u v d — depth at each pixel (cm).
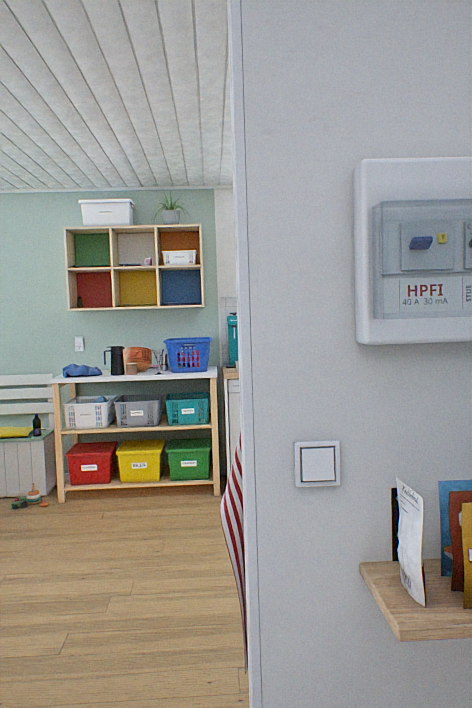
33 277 479.2
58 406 430.1
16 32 214.8
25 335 481.9
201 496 440.3
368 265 81.3
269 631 89.8
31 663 233.9
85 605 279.3
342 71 85.0
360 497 89.2
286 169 85.5
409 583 78.6
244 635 133.7
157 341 487.3
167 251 455.5
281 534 89.0
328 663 90.6
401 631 70.9
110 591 292.7
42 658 237.0
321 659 90.5
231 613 267.5
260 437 87.9
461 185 81.2
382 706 91.5
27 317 481.0
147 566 320.4
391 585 81.9
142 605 277.6
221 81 265.5
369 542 89.7
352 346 87.7
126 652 239.3
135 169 419.6
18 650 243.3
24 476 449.8
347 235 86.6
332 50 84.8
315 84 85.0
